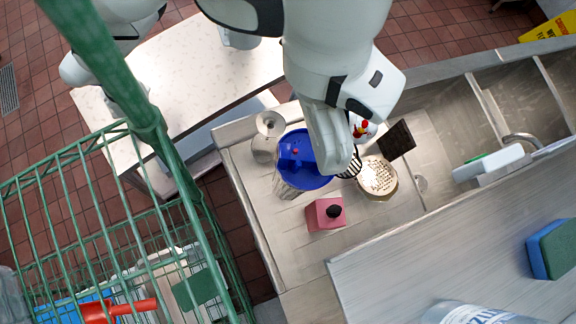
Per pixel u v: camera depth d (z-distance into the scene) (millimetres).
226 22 224
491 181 297
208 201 1781
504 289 305
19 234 1849
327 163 327
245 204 865
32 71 1919
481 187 299
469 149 980
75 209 1830
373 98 246
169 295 1061
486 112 831
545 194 305
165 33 1073
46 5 108
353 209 859
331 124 301
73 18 121
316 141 340
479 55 840
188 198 294
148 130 270
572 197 301
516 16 1709
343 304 319
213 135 883
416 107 1102
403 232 318
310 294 841
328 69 227
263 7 183
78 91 1081
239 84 1041
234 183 871
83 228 1820
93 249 1809
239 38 991
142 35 485
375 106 248
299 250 863
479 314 233
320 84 252
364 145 866
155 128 273
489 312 227
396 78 245
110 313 663
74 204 1832
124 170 1049
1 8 1996
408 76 854
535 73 848
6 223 277
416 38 1756
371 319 316
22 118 1898
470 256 311
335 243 857
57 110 1880
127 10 324
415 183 841
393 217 850
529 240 297
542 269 284
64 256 1819
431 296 312
